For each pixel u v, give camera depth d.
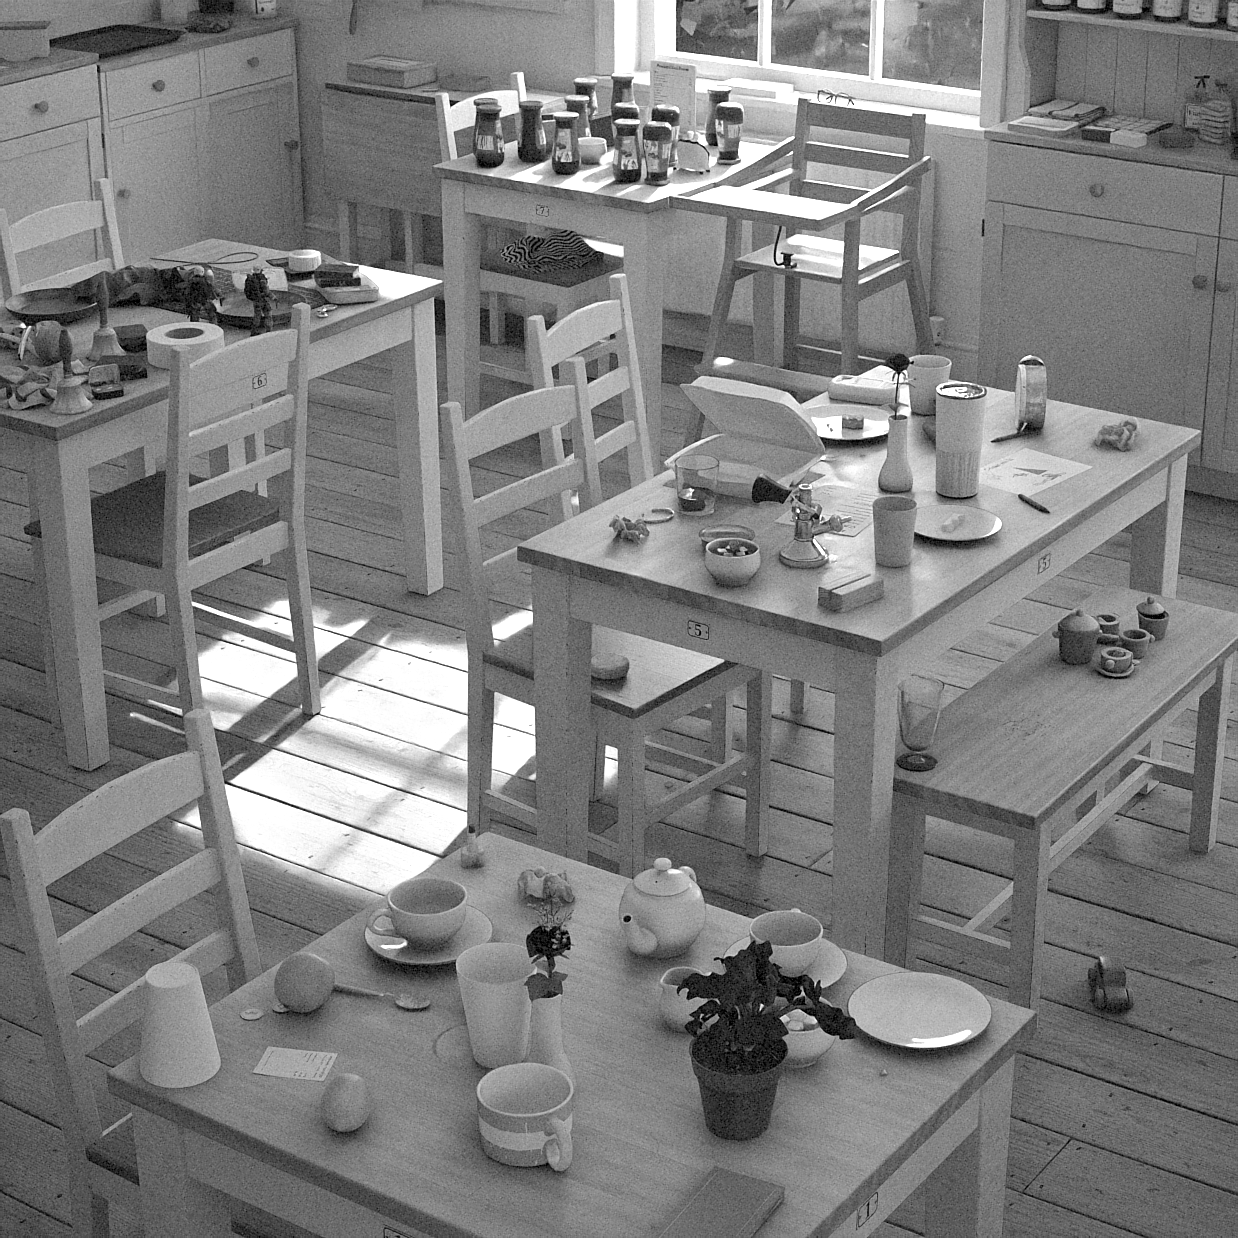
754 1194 2.639
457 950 3.091
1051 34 6.781
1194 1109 4.118
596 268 6.981
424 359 5.837
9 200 7.377
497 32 7.857
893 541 4.216
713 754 5.153
